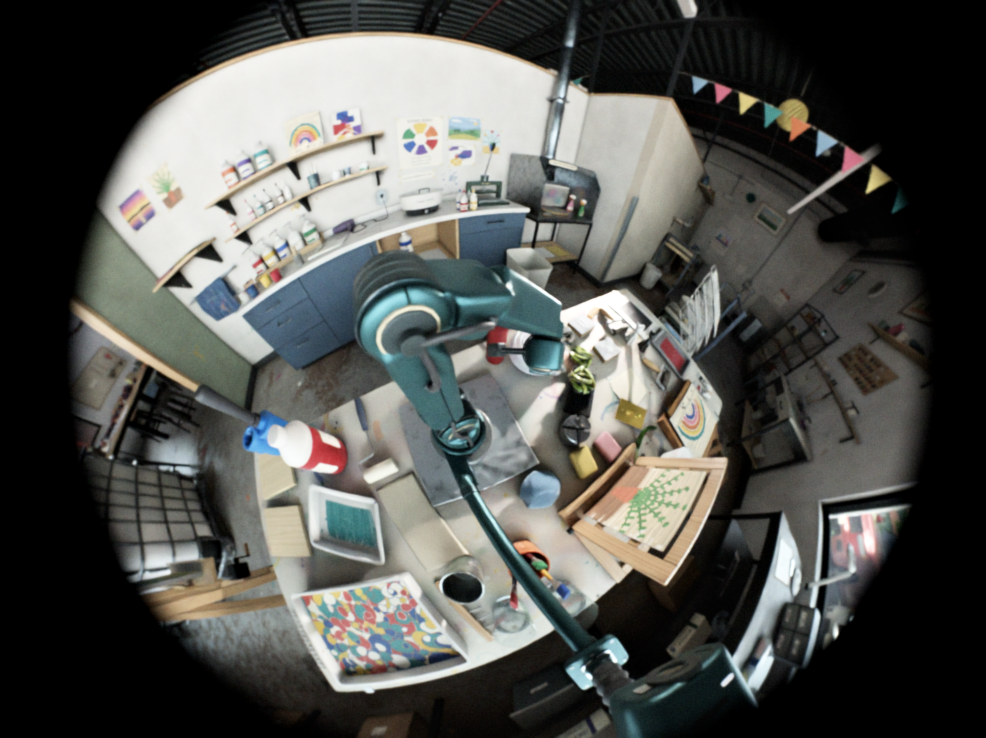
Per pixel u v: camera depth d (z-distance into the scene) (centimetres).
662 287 276.0
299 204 64.4
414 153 87.9
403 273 8.7
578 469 43.7
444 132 82.4
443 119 71.8
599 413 55.8
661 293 260.3
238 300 65.9
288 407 104.8
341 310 115.4
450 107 64.4
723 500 79.4
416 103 52.2
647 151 79.7
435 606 20.1
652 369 65.5
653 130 60.5
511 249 161.3
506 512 38.8
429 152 92.9
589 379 55.8
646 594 46.9
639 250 204.1
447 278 11.7
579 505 37.3
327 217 88.5
